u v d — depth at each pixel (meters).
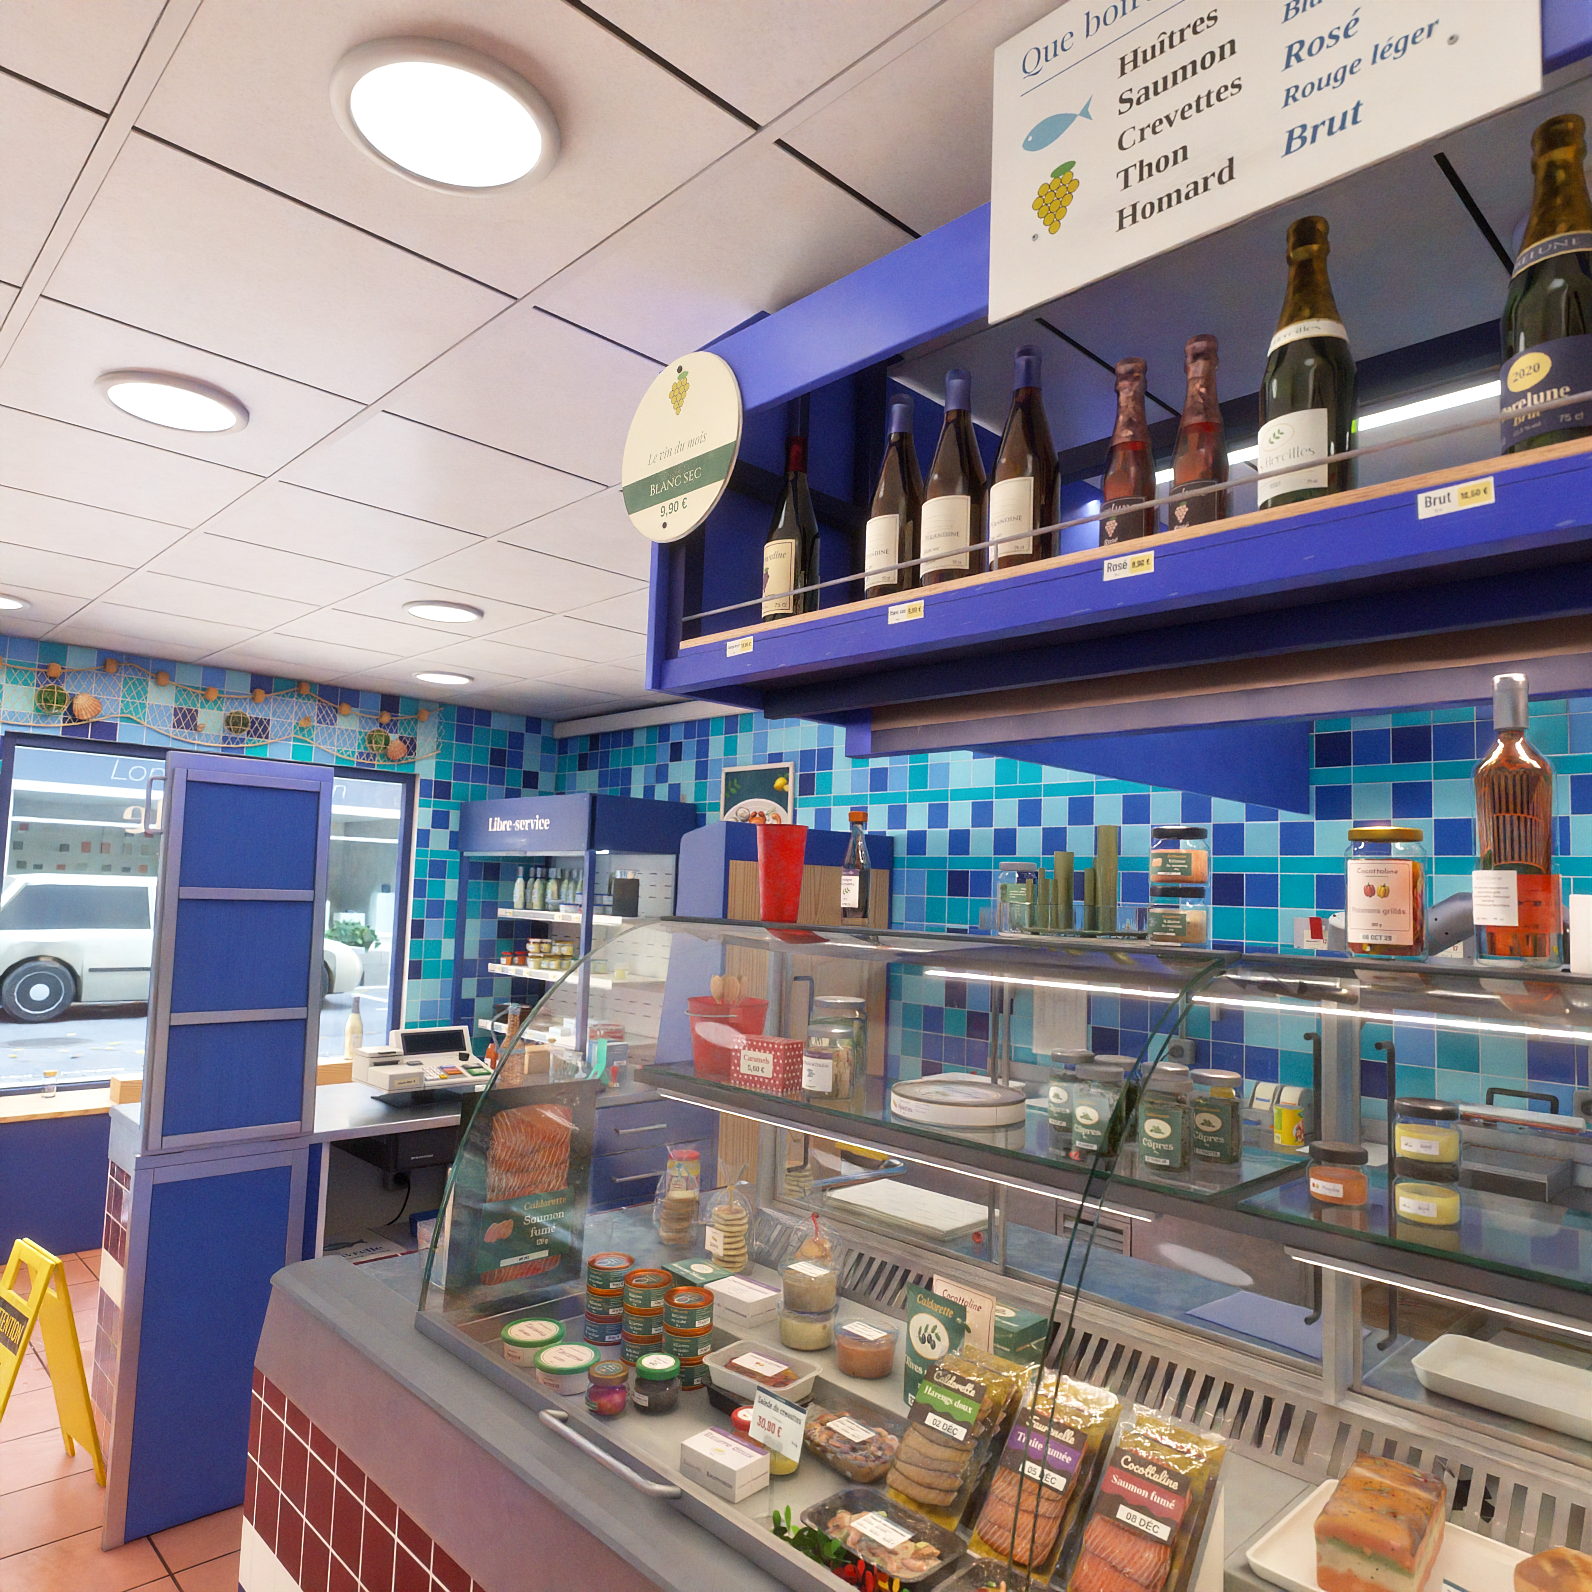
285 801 2.824
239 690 5.296
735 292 1.795
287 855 2.819
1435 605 1.092
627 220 1.610
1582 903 1.055
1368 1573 1.069
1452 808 3.097
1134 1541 1.107
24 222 1.670
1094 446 1.620
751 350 1.542
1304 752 3.364
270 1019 2.755
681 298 1.819
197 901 2.665
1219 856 3.571
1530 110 1.324
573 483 2.672
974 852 4.276
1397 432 2.226
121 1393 2.533
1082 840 3.938
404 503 2.858
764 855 1.942
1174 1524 1.093
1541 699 1.212
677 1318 1.590
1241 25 1.036
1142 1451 1.173
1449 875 3.089
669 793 5.709
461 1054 3.460
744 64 1.299
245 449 2.531
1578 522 0.832
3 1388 2.620
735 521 1.776
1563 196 0.910
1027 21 1.220
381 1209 3.605
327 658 4.920
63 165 1.530
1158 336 1.884
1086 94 1.156
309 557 3.373
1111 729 1.558
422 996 5.883
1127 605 1.102
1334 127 0.965
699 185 1.520
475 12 1.235
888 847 4.548
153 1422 2.578
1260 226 1.567
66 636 4.653
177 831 2.637
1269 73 1.012
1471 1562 1.152
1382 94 0.937
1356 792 3.284
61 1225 4.405
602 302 1.840
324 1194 2.905
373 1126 2.988
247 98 1.385
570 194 1.554
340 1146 3.287
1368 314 1.791
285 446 2.505
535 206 1.584
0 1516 2.621
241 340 2.014
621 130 1.419
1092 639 1.370
